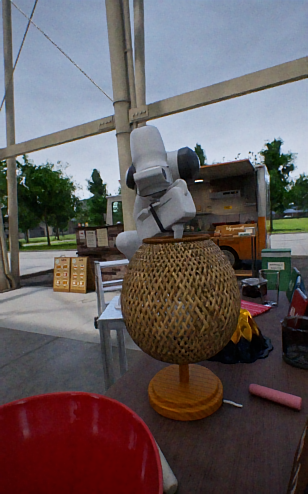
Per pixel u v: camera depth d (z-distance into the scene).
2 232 4.996
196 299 0.427
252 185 5.631
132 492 0.292
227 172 4.781
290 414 0.493
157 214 0.610
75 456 0.348
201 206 6.175
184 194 0.542
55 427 0.357
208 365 0.682
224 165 4.172
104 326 1.172
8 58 5.316
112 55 3.385
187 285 0.428
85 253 4.725
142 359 0.736
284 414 0.494
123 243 1.215
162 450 0.433
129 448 0.311
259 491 0.357
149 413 0.521
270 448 0.423
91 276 4.626
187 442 0.446
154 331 0.440
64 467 0.346
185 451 0.428
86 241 4.729
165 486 0.356
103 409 0.346
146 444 0.282
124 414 0.324
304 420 0.476
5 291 5.043
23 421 0.350
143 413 0.522
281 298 1.210
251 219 5.734
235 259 5.394
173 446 0.440
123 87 3.421
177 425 0.485
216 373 0.644
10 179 5.355
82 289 4.492
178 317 0.424
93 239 4.651
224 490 0.362
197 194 6.177
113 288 2.397
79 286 4.529
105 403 0.345
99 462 0.337
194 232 5.668
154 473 0.251
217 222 6.064
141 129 0.619
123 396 0.580
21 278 6.369
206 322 0.431
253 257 3.545
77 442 0.352
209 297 0.433
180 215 0.535
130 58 3.375
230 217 5.922
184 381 0.559
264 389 0.537
